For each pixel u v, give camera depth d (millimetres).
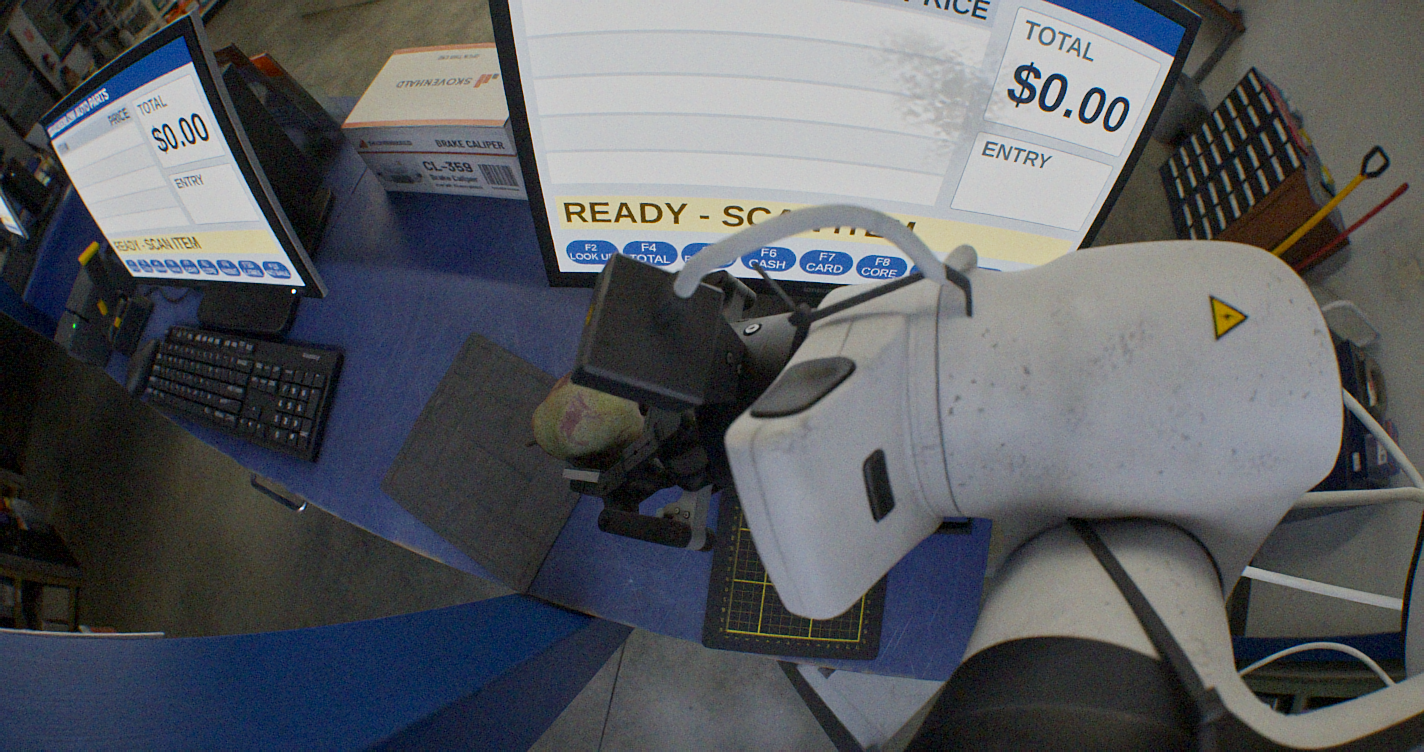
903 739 1274
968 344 138
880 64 298
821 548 132
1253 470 88
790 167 370
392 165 564
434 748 162
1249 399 85
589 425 294
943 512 161
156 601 1233
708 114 337
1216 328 91
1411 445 600
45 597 884
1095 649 88
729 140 354
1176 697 66
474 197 616
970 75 294
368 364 542
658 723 1288
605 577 482
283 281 453
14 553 728
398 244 593
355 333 554
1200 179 1696
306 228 585
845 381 137
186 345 526
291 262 427
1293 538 1123
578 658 437
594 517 500
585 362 156
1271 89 1141
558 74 310
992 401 133
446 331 557
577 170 375
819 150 356
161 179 323
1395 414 697
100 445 1411
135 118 254
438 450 512
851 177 373
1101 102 288
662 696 1315
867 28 278
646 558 489
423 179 590
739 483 133
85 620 1107
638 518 241
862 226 126
